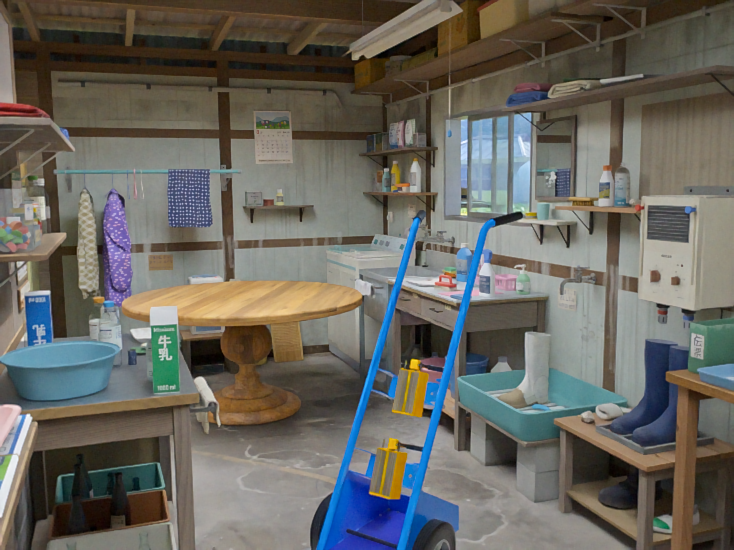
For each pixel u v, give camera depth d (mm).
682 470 2285
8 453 744
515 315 3777
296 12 4175
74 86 5101
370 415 4346
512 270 4152
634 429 2769
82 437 1911
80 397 1942
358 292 4478
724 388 2106
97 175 5256
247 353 4293
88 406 1885
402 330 5336
